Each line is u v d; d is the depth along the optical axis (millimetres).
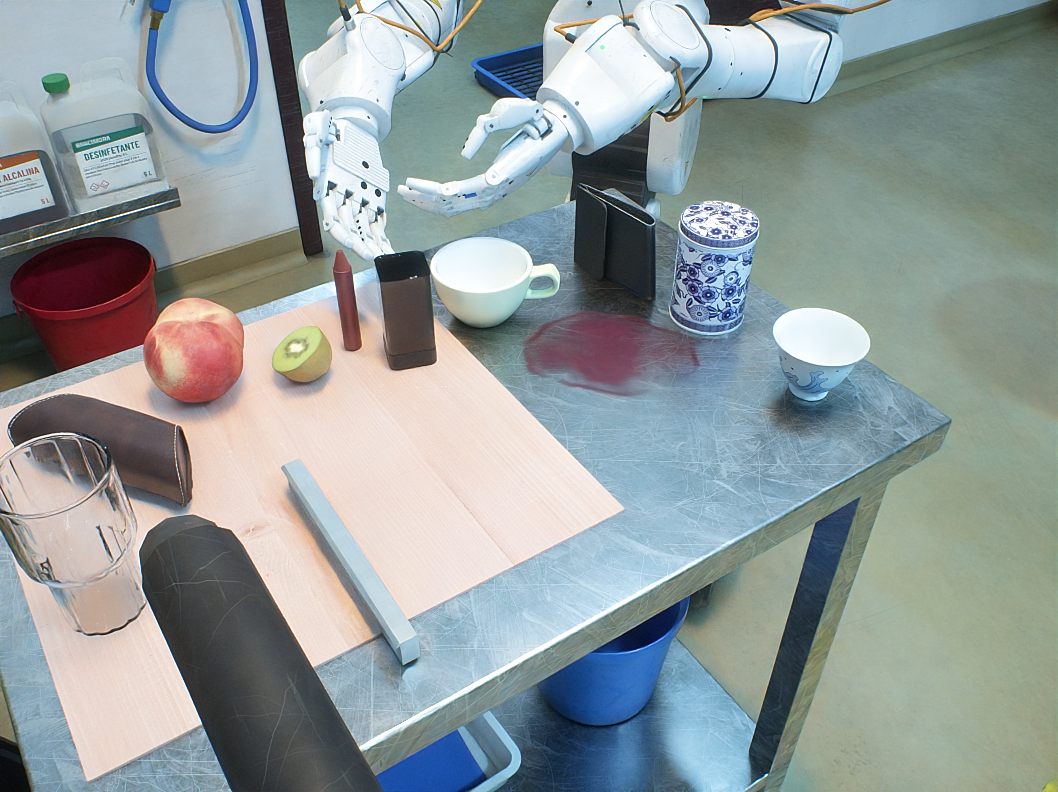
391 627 653
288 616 690
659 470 806
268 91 2303
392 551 736
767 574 1802
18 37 1945
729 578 1795
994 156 3078
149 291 2093
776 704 1160
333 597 703
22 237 1873
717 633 1703
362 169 959
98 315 1996
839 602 1026
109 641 673
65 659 662
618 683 1204
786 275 2556
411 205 2824
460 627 687
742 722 1295
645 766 1247
